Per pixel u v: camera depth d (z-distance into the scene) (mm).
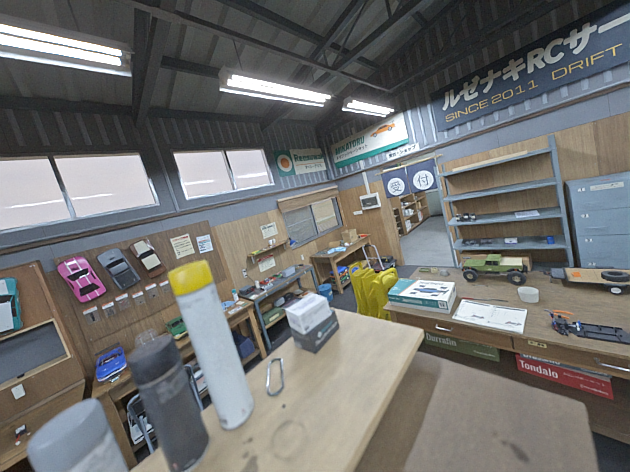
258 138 3773
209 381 390
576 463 279
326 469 302
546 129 2657
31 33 953
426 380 442
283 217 4004
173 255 2709
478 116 3021
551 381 1419
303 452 330
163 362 339
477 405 374
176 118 2902
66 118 2221
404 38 3333
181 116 2906
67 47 1086
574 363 1156
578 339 1133
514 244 2881
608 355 1036
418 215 7487
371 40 2205
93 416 287
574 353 1141
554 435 310
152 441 1882
